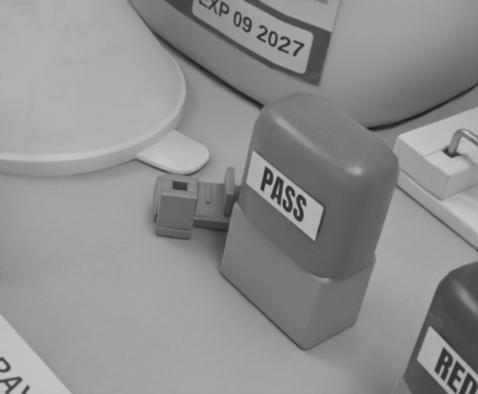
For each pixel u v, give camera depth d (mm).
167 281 340
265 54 411
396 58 405
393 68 408
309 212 299
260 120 308
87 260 341
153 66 400
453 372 260
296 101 309
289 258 316
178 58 449
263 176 310
